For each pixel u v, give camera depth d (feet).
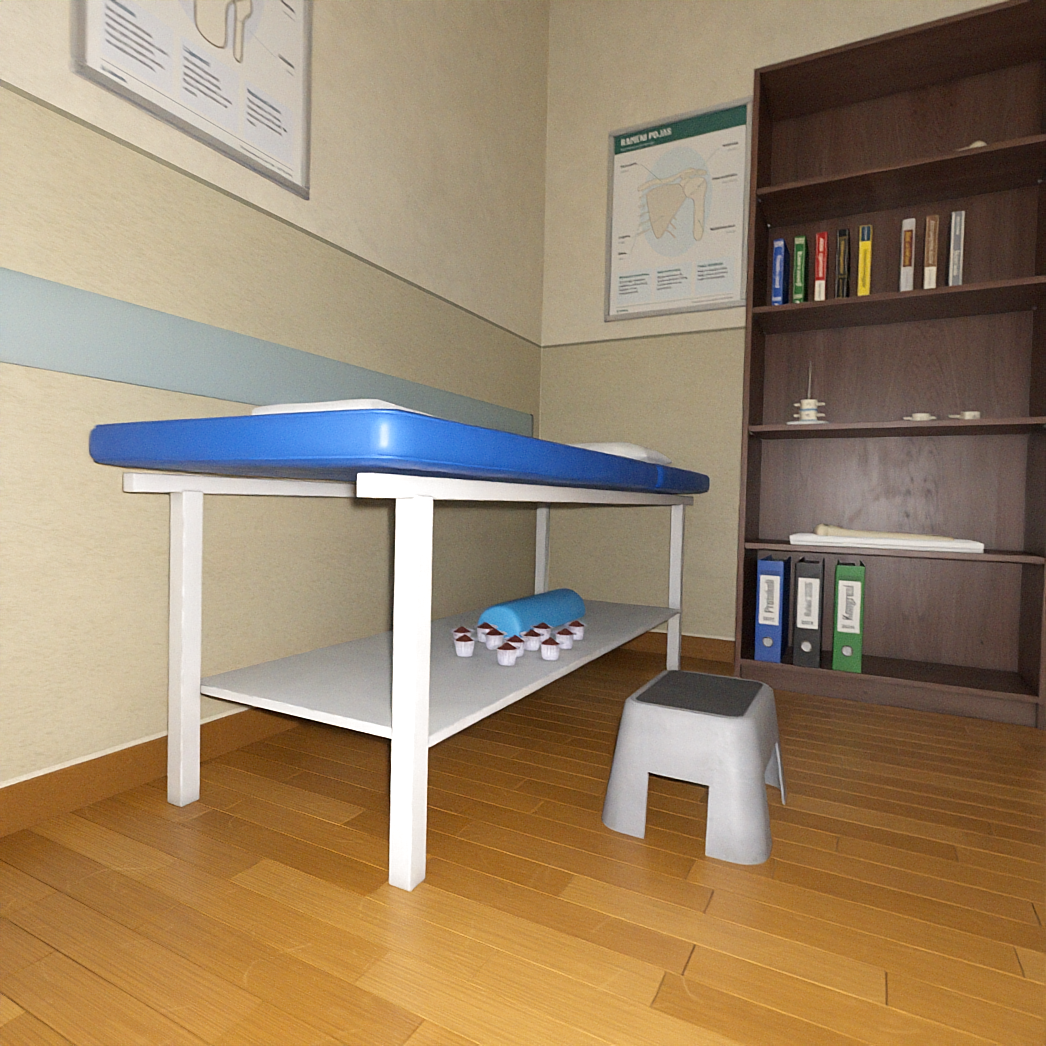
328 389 5.567
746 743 3.611
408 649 3.173
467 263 7.507
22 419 3.648
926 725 5.863
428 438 2.920
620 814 3.836
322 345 5.593
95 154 3.937
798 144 7.585
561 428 9.092
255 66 4.887
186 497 3.958
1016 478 6.673
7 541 3.604
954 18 6.047
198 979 2.587
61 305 3.734
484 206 7.785
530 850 3.602
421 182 6.713
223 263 4.727
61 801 3.872
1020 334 6.644
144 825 3.773
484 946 2.819
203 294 4.596
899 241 7.127
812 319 7.092
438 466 3.112
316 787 4.320
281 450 2.968
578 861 3.504
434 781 4.454
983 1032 2.417
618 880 3.336
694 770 3.677
